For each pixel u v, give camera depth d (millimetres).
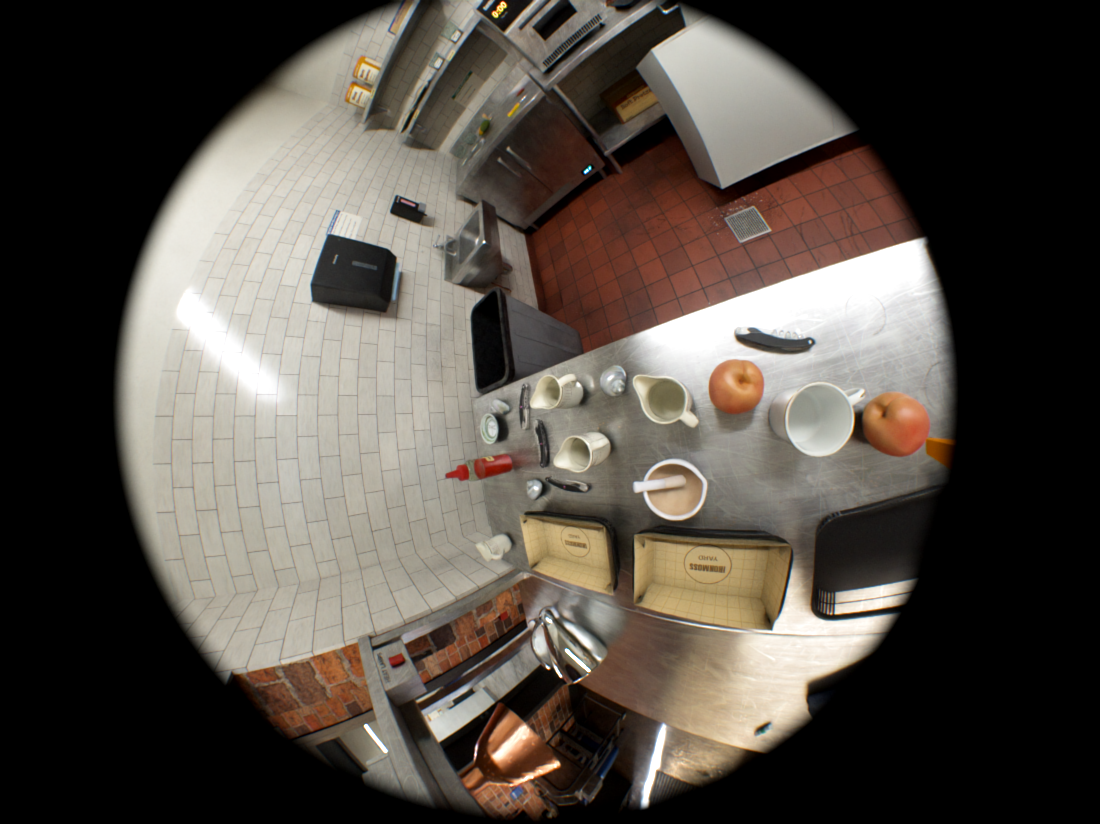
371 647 258
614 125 968
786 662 121
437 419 973
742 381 220
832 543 137
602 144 998
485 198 1373
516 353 1017
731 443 270
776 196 587
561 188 1394
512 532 634
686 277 1035
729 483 267
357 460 689
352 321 755
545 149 1028
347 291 654
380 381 815
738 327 252
